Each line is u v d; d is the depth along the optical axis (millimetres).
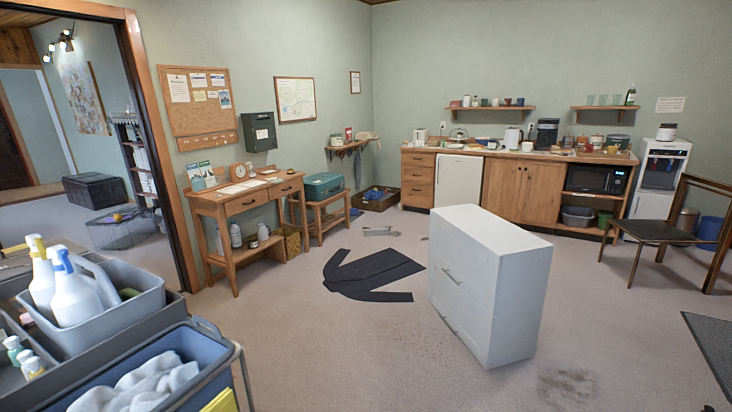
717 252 2446
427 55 4237
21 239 3982
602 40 3321
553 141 3649
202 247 2711
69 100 5194
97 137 5179
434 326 2292
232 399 792
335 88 4024
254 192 2657
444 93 4272
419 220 4167
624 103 3284
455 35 3997
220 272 2966
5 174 6193
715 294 2550
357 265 3110
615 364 1941
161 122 2337
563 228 3525
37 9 1766
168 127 2400
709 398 1721
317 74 3705
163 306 969
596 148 3488
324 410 1713
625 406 1688
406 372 1926
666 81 3175
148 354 888
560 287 2692
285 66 3279
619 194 3207
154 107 2283
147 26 2193
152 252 3533
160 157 2366
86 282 939
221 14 2624
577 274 2870
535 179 3508
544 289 1851
